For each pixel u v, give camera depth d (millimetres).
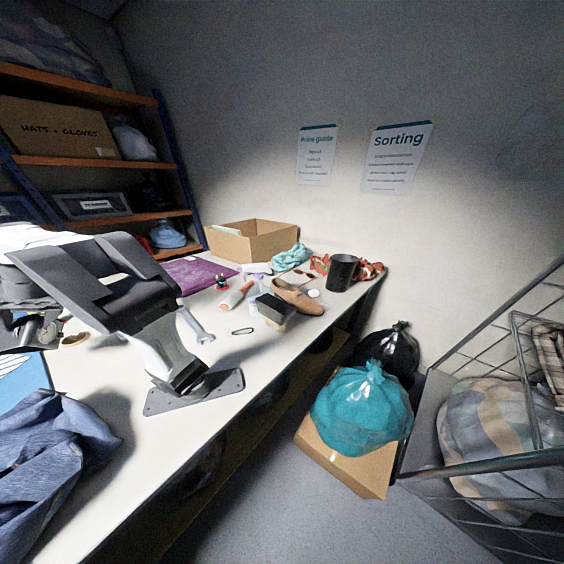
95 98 1275
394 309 1174
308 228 1230
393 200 873
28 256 162
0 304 336
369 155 834
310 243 1284
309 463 887
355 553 678
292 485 823
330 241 1185
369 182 889
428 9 565
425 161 742
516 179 636
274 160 1116
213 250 1166
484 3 511
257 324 659
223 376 477
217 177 1475
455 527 733
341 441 707
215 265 1043
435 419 935
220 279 815
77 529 275
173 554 668
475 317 931
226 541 694
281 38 801
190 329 631
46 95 1224
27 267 160
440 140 690
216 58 1001
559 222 631
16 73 912
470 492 675
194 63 1088
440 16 560
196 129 1342
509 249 735
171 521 627
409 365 988
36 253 167
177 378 358
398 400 622
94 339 585
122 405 422
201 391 415
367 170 868
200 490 690
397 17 604
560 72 501
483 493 657
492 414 660
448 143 682
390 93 701
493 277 808
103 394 442
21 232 237
